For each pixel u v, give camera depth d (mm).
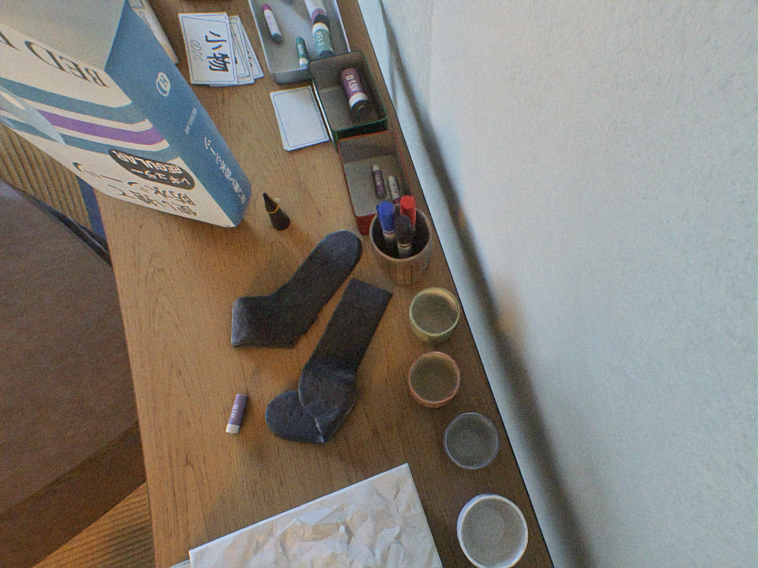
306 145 695
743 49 188
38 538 1079
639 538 396
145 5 704
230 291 629
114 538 1225
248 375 599
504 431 597
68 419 877
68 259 960
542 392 540
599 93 272
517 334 570
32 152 1507
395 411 597
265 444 577
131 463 1122
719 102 198
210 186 526
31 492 844
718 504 275
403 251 558
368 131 667
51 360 904
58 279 948
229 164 547
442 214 808
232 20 748
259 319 595
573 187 332
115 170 519
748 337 215
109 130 452
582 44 276
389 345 621
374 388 603
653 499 350
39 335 916
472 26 433
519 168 417
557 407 503
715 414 252
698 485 288
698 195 219
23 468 854
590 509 496
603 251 316
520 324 546
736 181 198
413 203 512
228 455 571
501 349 671
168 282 628
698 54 204
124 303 616
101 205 652
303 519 505
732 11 191
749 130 189
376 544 502
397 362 615
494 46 397
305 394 582
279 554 495
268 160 688
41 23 382
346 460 576
